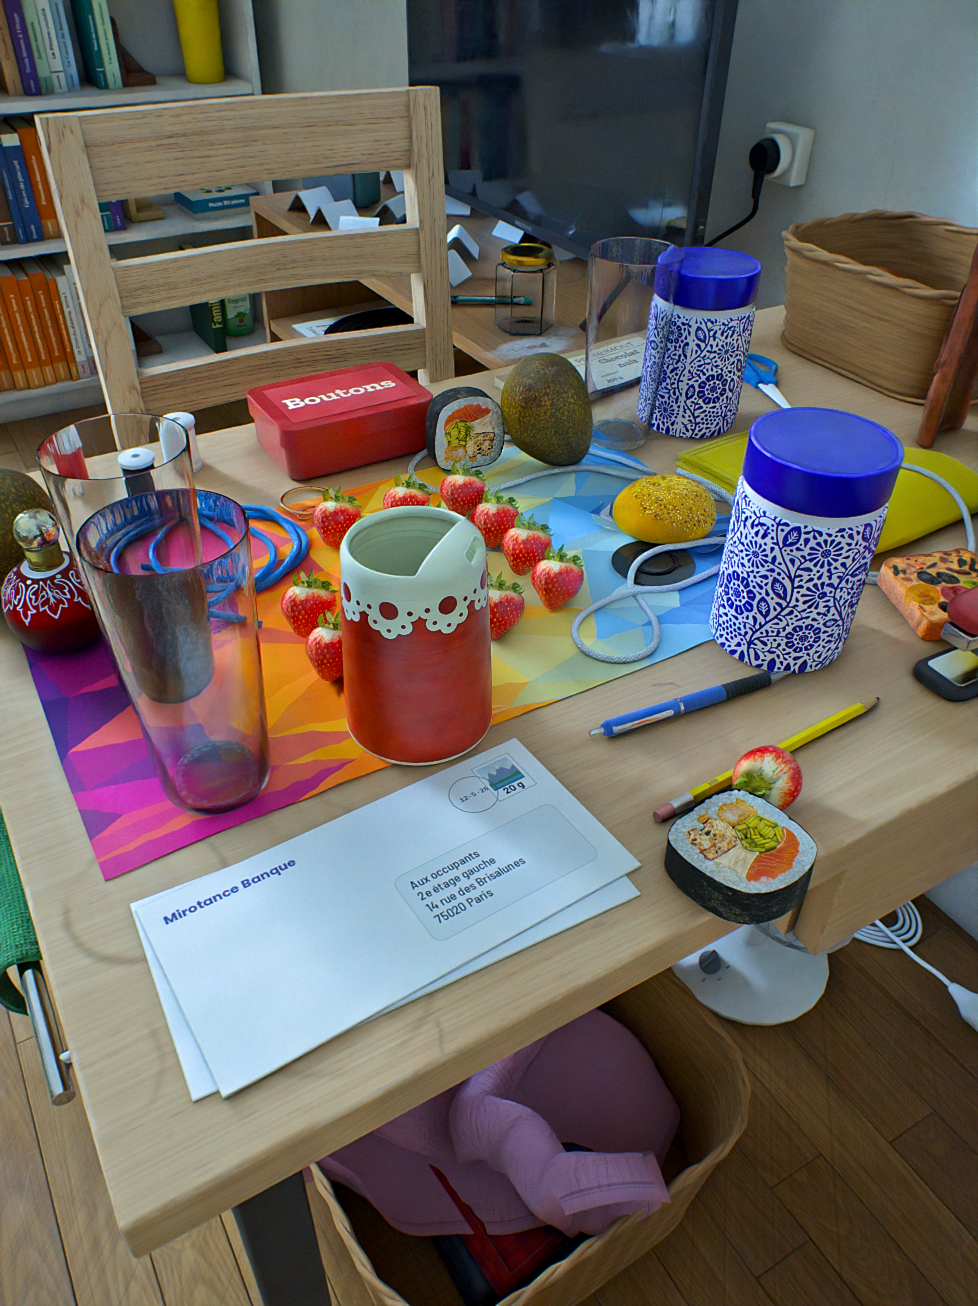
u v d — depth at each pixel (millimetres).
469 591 496
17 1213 1059
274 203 1773
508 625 624
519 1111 971
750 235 1323
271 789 533
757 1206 1071
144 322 2792
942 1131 1137
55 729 567
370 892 477
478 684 535
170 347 2766
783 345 1045
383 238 1106
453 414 785
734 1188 1086
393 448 824
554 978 444
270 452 821
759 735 571
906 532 721
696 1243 1042
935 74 1038
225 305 2778
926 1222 1060
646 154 1191
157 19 2418
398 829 509
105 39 2266
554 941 459
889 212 1060
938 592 651
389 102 1041
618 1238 903
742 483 585
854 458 542
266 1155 383
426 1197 1000
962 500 749
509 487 792
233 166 1017
